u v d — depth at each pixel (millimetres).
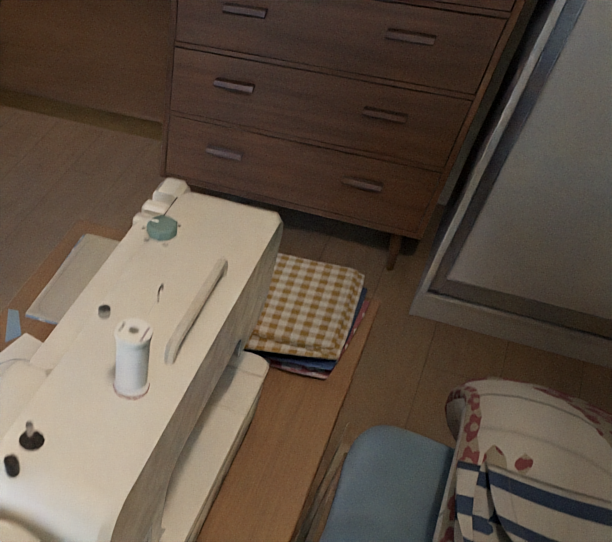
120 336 444
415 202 1887
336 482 1140
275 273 912
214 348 534
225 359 603
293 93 1817
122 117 2691
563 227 1653
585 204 1595
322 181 1960
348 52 1689
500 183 1643
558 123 1501
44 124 2686
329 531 1003
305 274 907
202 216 604
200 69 1879
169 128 2048
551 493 813
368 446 1076
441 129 1724
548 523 782
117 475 445
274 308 874
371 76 1708
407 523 977
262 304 691
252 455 806
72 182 2448
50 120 2702
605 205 1579
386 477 1027
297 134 1893
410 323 1978
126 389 478
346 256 2161
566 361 1873
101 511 434
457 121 1695
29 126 2681
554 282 1760
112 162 2514
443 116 1700
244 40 1774
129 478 445
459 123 1696
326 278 900
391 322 1983
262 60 1793
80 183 2443
